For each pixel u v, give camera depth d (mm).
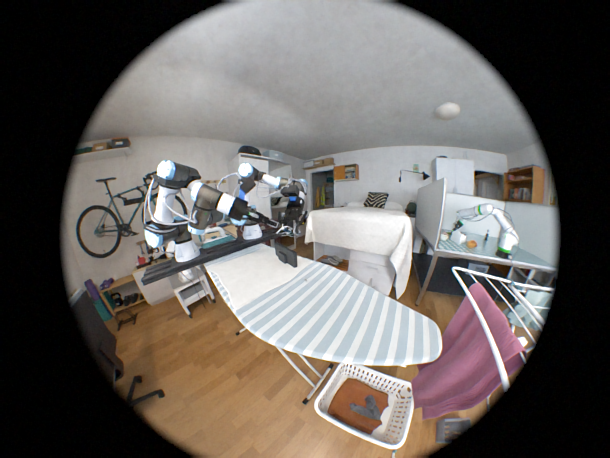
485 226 1078
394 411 270
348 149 2775
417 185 2183
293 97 1041
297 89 911
